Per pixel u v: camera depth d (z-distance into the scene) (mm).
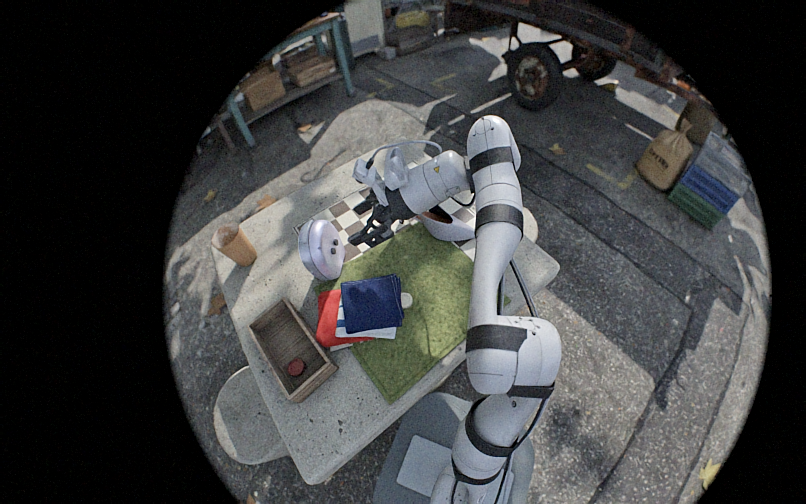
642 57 1375
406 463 813
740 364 1290
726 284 1546
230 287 606
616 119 2424
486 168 377
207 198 1791
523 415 352
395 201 461
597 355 1314
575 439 1131
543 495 1026
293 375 501
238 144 2135
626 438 1130
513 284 631
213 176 1927
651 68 1383
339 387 510
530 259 667
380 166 821
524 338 296
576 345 1335
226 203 1764
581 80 2828
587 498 1018
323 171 1917
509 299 607
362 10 2509
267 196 1771
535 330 309
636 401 1208
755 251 1708
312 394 501
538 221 1724
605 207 1811
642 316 1422
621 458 1090
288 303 542
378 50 3139
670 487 1021
